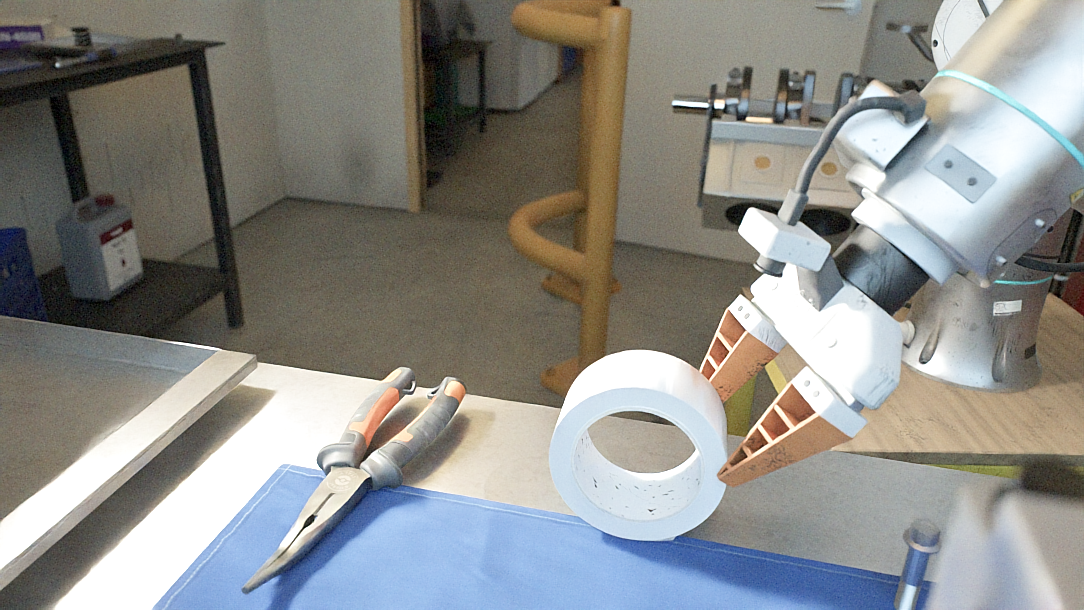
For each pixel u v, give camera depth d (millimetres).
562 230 3702
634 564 495
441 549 503
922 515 546
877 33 3101
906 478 582
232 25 3428
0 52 2105
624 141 3397
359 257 3348
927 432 809
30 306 2089
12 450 578
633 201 3482
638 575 487
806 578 489
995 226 415
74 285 2384
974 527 163
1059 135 401
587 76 2758
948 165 414
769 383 2516
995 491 166
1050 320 1049
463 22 4893
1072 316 1062
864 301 445
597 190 2186
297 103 3787
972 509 166
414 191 3825
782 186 1568
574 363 2528
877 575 493
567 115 5866
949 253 433
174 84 3126
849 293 453
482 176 4437
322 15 3589
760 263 453
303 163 3906
